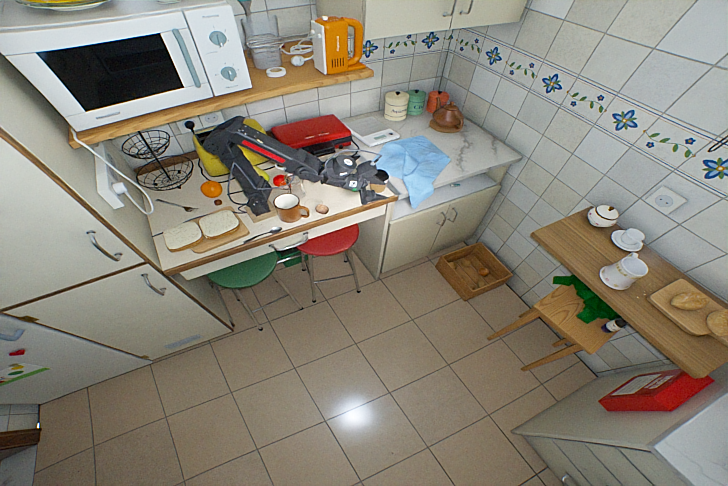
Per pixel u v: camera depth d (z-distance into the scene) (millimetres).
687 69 803
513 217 1675
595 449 955
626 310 951
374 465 1382
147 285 1055
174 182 1307
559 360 1682
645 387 981
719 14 727
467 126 1558
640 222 1097
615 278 976
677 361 862
